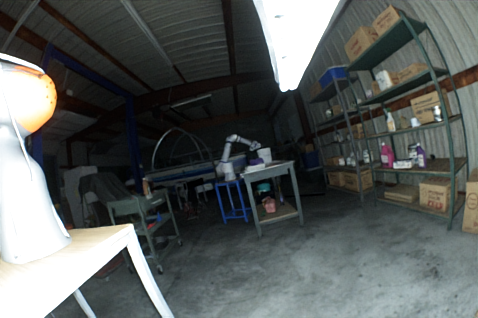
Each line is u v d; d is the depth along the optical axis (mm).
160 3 2256
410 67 909
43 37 1425
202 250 2014
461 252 330
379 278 726
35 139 1329
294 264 1314
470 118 595
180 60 4323
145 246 1991
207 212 3985
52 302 80
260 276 1270
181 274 1483
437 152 1170
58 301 92
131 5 1859
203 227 2941
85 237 303
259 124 10730
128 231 386
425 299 315
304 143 6023
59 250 203
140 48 3338
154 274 1495
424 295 346
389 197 1558
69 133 4481
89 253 217
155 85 5404
